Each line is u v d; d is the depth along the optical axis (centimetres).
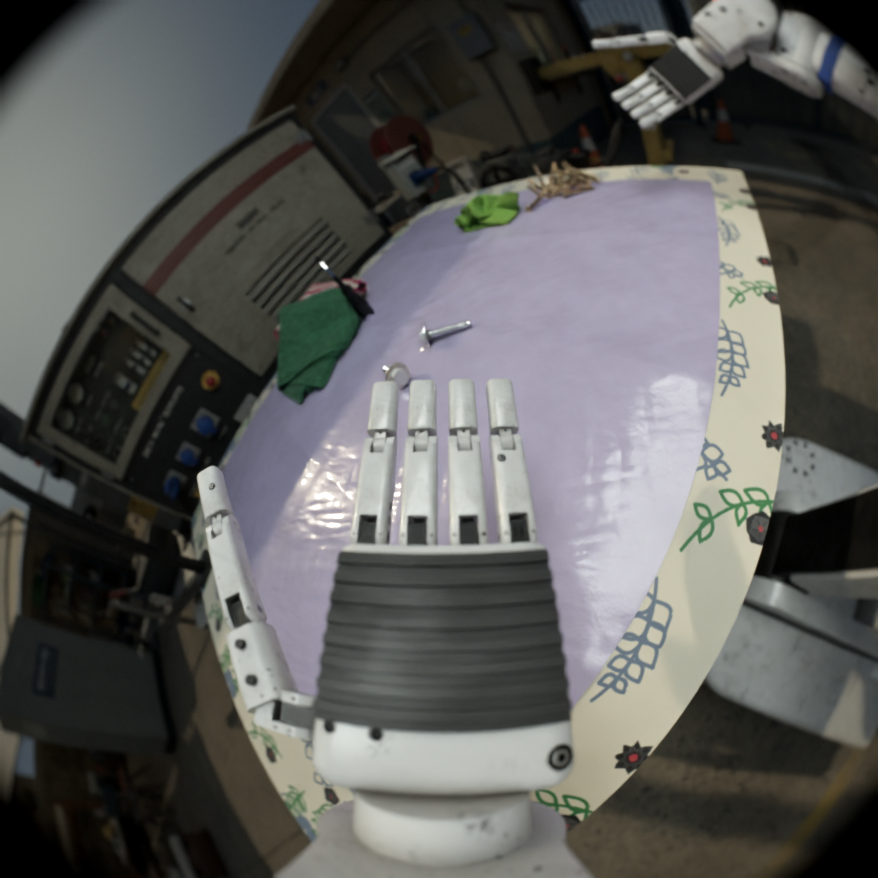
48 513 20.2
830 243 49.6
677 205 27.4
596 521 18.7
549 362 27.0
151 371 76.7
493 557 9.2
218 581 9.3
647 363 21.3
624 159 180.4
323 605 27.0
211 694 127.1
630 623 14.3
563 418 23.8
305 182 84.2
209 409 92.7
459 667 6.8
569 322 28.1
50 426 45.2
